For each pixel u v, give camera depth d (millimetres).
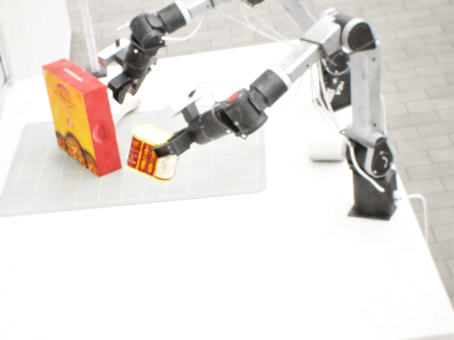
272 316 2257
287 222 2528
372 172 2434
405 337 2151
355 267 2356
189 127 2329
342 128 2679
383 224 2473
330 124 2704
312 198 2596
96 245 2552
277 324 2234
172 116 2312
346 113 2908
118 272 2453
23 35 4236
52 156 2918
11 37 3947
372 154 2416
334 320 2221
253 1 2725
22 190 2794
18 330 2328
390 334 2164
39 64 4555
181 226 2571
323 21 2301
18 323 2348
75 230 2615
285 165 2733
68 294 2410
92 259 2508
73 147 2868
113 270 2462
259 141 2841
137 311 2329
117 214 2649
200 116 2314
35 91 3257
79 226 2627
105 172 2798
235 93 2260
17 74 3962
